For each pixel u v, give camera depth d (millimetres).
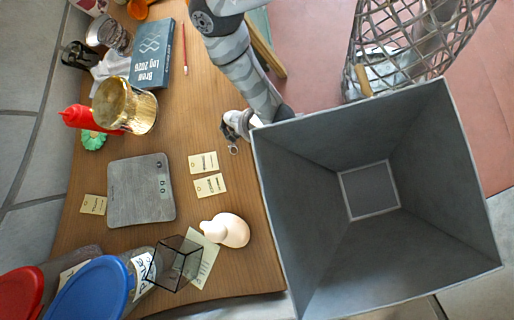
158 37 703
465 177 308
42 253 538
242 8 289
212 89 659
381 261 330
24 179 535
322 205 418
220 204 554
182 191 569
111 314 385
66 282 445
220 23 308
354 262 344
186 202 558
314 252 336
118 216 533
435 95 357
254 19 1200
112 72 683
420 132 403
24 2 620
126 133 633
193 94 659
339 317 241
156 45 694
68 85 682
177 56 704
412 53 860
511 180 1205
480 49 1487
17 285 418
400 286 266
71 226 549
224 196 561
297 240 317
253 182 570
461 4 731
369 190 504
